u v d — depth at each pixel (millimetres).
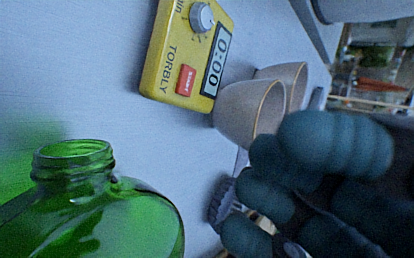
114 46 143
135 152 180
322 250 59
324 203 55
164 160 213
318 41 725
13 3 99
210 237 355
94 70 136
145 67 156
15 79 107
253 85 221
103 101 146
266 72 310
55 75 120
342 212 50
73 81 128
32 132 118
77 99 133
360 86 7677
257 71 337
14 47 103
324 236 59
